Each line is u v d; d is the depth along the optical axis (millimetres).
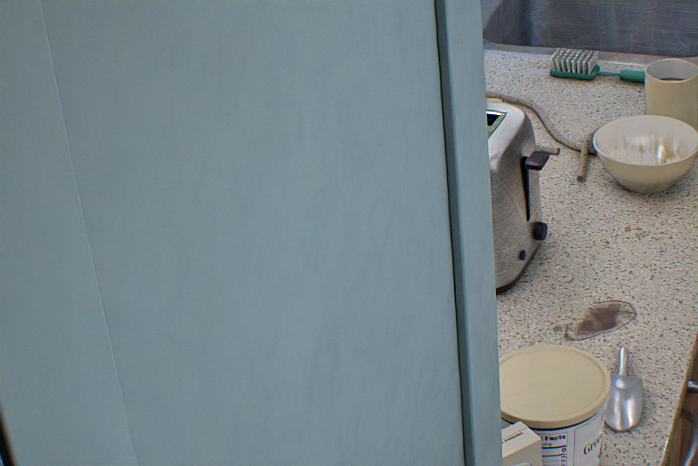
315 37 595
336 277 646
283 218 582
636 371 1672
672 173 1966
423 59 734
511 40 2715
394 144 703
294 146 585
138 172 465
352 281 666
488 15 2585
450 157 785
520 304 1812
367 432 708
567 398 1446
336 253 643
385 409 731
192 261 508
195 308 514
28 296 396
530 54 2427
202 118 504
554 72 2348
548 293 1827
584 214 1981
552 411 1431
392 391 739
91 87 431
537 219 1880
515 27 2736
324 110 612
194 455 524
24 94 384
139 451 483
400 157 714
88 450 435
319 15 597
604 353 1708
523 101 2270
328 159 622
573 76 2336
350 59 636
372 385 708
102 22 433
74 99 423
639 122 2077
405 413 764
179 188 493
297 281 603
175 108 484
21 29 380
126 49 449
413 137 730
